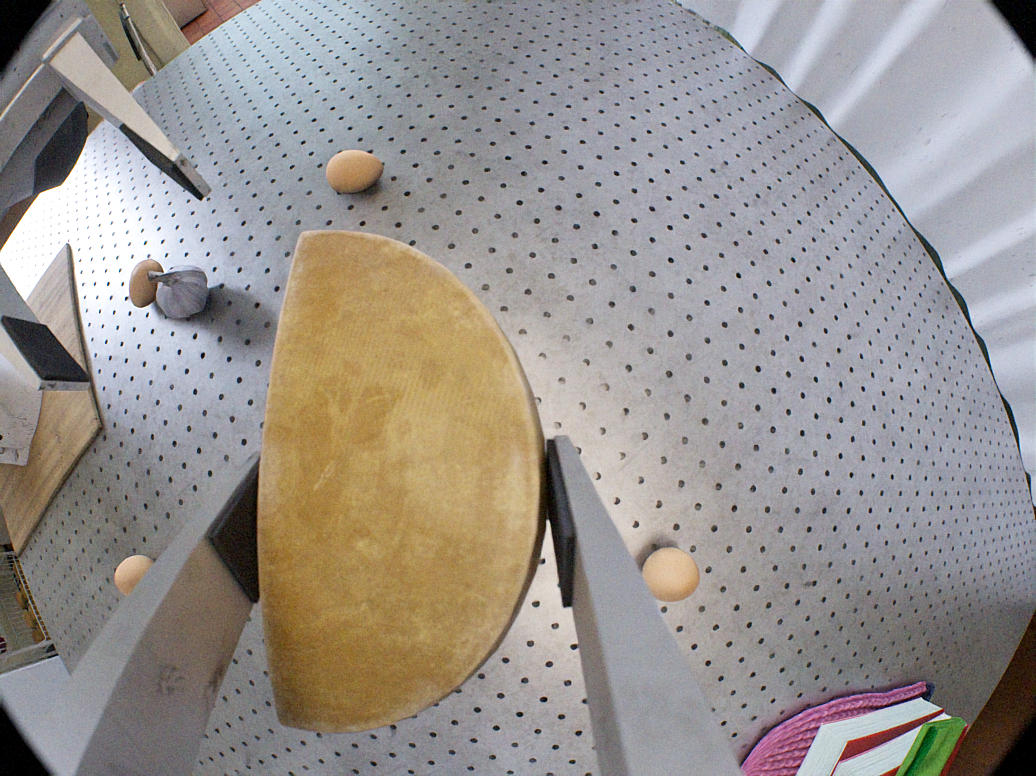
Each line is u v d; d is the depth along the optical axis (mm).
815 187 379
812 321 347
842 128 389
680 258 352
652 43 411
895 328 352
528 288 341
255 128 370
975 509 318
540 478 87
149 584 52
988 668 272
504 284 341
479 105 377
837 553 309
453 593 80
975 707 259
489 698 282
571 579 76
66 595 264
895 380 341
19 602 746
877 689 280
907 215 382
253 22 419
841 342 345
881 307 356
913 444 330
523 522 83
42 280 322
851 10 248
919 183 337
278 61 394
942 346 353
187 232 344
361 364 93
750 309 346
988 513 317
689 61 407
